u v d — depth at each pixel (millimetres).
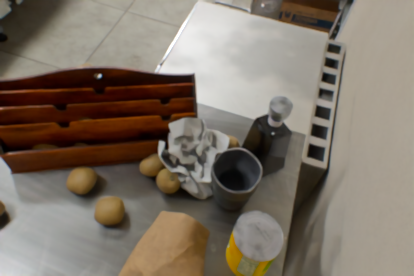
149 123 655
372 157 626
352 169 715
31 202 643
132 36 2344
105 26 2376
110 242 611
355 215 625
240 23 1182
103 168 692
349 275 581
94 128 642
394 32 738
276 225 546
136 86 623
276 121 611
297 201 1053
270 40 1143
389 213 500
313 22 2163
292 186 704
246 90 1002
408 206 456
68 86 621
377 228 524
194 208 658
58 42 2243
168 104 648
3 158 634
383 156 579
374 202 560
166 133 689
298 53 1116
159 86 630
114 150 669
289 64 1082
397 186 500
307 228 954
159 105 645
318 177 926
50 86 616
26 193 652
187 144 672
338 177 797
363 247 555
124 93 631
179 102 647
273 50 1115
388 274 460
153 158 658
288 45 1135
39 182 666
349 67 1048
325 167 890
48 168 679
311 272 802
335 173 832
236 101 974
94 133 653
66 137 650
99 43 2274
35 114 615
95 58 2192
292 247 1083
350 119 847
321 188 925
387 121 610
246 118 798
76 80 613
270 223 547
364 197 607
